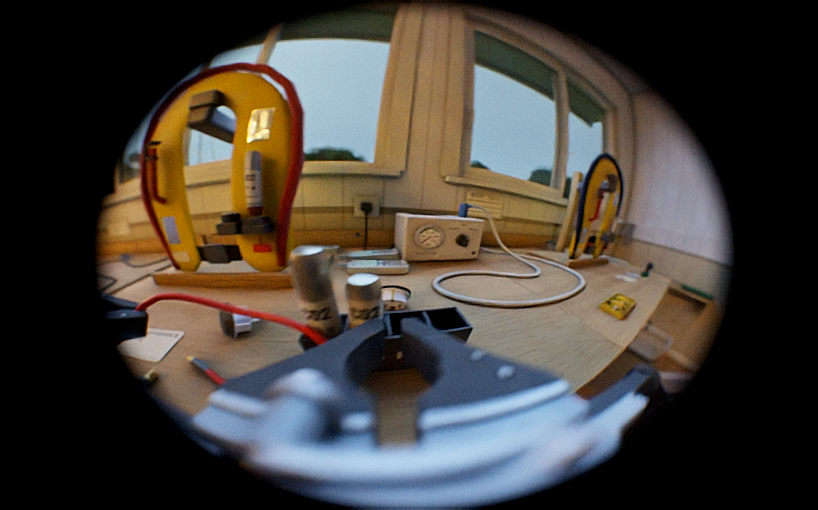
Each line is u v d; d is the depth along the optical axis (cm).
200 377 7.3
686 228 55.0
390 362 12.8
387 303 22.3
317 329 10.4
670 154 50.4
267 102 15.2
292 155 20.6
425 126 47.7
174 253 19.6
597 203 40.3
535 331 19.1
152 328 9.1
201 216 39.3
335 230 54.8
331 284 10.4
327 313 10.2
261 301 21.5
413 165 53.1
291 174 21.7
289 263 8.5
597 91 50.8
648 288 30.4
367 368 6.8
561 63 39.8
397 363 13.0
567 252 66.0
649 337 75.2
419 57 33.3
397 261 39.3
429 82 39.6
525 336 18.3
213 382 7.5
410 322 9.6
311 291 9.2
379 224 59.1
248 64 9.5
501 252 59.5
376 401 10.1
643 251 92.0
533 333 18.8
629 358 67.6
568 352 14.6
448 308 15.7
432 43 30.1
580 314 22.1
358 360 6.0
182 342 9.8
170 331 10.1
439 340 6.9
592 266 51.0
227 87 10.9
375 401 10.1
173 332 10.3
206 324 13.8
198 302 8.2
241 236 23.6
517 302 25.2
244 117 15.3
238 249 24.3
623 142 71.5
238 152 17.8
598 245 53.2
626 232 106.3
